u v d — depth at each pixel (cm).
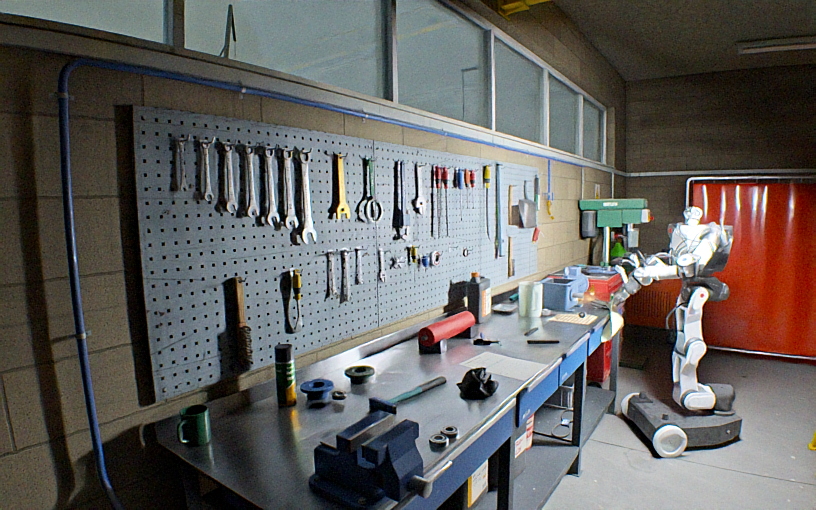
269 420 140.9
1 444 95.3
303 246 167.0
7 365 96.9
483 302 252.9
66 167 101.8
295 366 169.7
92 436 109.2
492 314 275.2
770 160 539.2
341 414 144.7
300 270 166.5
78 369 110.2
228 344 144.0
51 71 100.9
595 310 279.4
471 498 199.1
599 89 509.1
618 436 299.6
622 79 612.8
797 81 508.9
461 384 162.2
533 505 204.4
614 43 478.1
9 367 97.2
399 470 94.7
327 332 179.2
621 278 378.1
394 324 218.0
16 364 98.5
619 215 427.5
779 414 310.2
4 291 96.2
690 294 279.2
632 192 645.0
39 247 102.0
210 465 114.6
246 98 146.8
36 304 101.9
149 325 123.3
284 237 159.8
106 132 113.0
